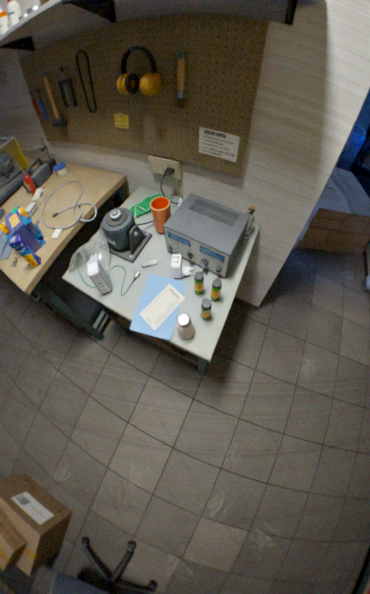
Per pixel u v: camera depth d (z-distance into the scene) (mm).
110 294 684
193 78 505
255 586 572
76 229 796
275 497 925
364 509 819
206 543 749
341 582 511
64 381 1158
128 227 690
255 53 394
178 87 510
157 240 820
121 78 483
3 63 506
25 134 958
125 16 372
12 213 611
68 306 922
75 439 982
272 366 1374
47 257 688
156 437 1081
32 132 927
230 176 792
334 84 393
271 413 1212
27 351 1202
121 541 686
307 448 1092
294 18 296
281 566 652
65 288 922
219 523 828
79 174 978
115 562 592
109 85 582
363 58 302
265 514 864
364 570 530
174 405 1196
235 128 603
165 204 784
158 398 1206
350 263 1930
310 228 1714
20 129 928
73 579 306
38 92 610
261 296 1396
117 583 459
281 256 1028
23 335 1255
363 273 1884
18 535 360
